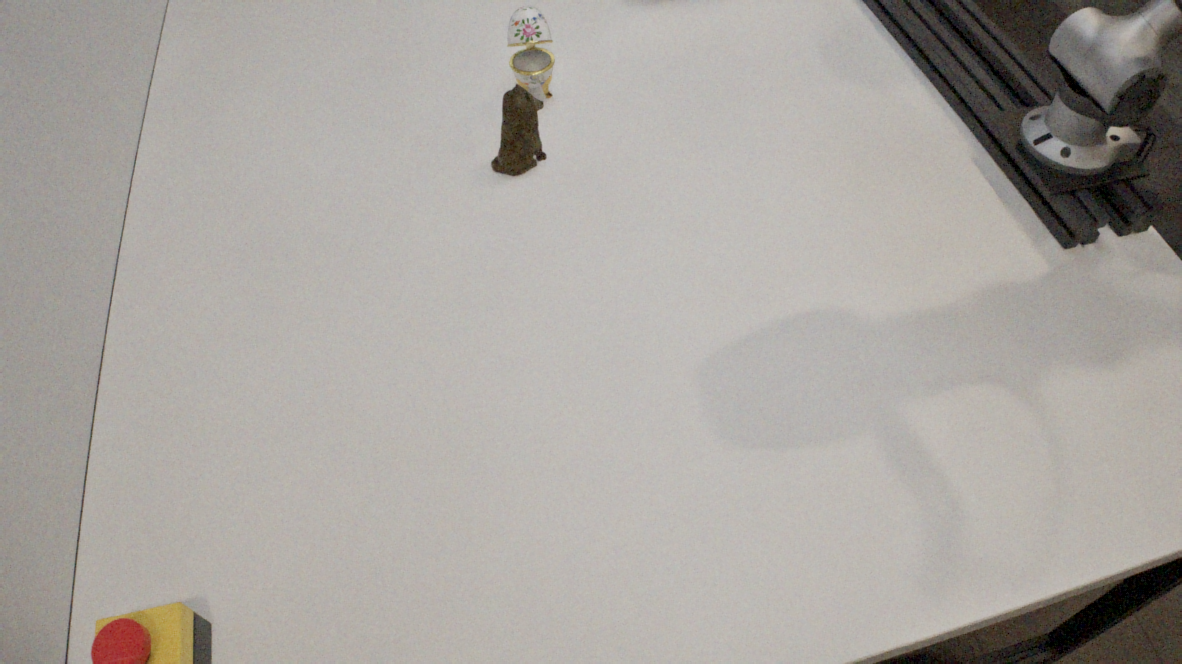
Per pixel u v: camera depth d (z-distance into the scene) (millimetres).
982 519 642
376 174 905
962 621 594
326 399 727
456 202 873
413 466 685
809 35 1046
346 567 633
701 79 992
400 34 1072
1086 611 1017
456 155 919
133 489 676
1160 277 789
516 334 765
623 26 1066
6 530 555
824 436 692
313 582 626
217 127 968
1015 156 855
